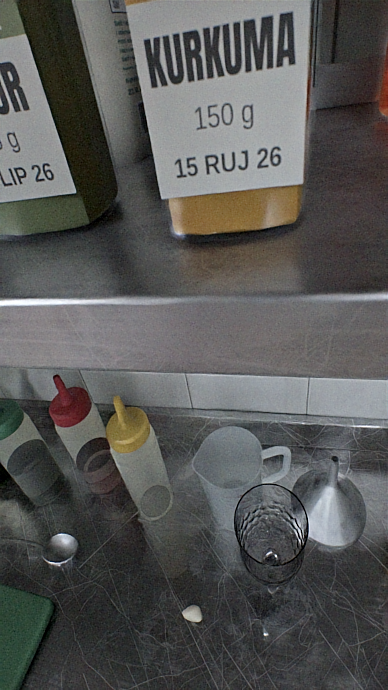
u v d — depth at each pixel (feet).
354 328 0.346
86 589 1.559
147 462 2.001
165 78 0.344
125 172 0.790
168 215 0.546
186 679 1.291
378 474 1.766
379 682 1.217
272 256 0.400
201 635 1.381
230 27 0.316
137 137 0.808
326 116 0.951
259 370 0.402
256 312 0.356
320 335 0.358
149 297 0.374
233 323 0.369
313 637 1.331
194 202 0.421
